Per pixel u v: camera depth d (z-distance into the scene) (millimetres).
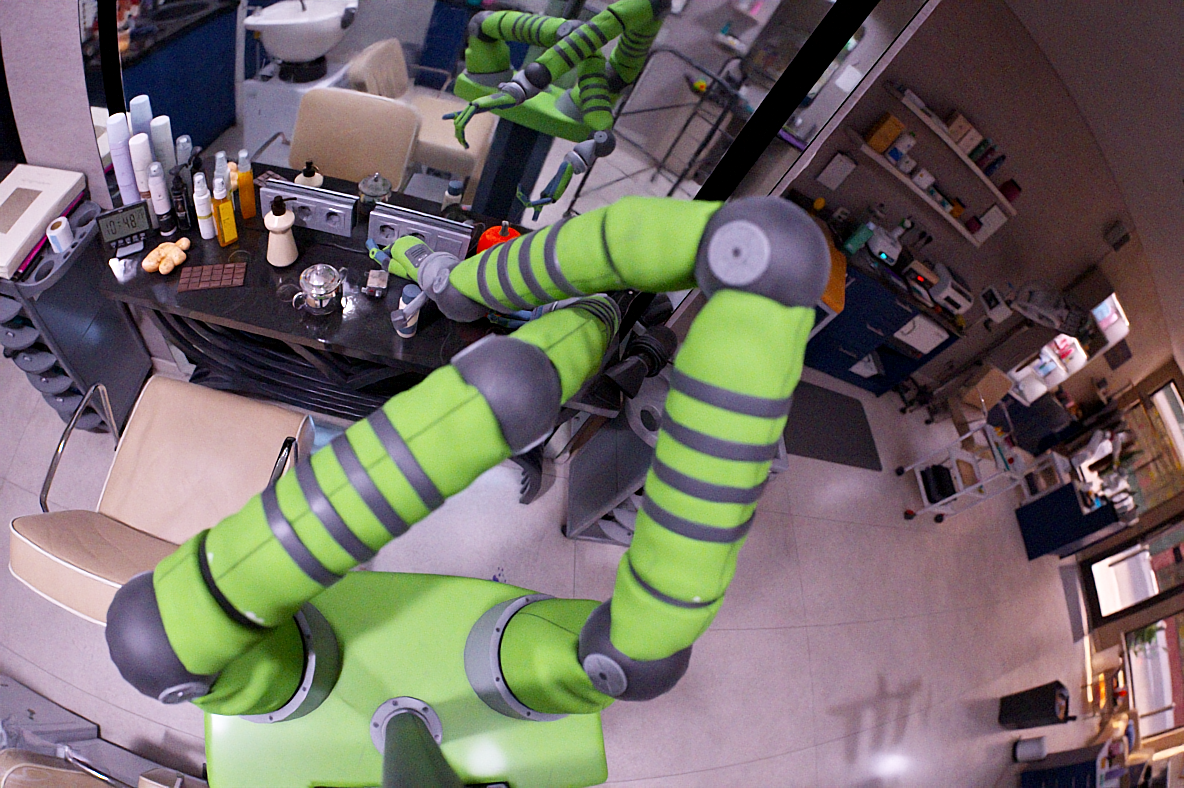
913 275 2485
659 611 381
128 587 255
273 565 283
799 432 2725
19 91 368
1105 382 3656
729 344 320
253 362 1139
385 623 527
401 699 481
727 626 1889
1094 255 2424
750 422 330
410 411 345
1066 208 2161
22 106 406
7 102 843
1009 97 1665
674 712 1603
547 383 385
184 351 959
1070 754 1827
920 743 1929
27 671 621
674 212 343
